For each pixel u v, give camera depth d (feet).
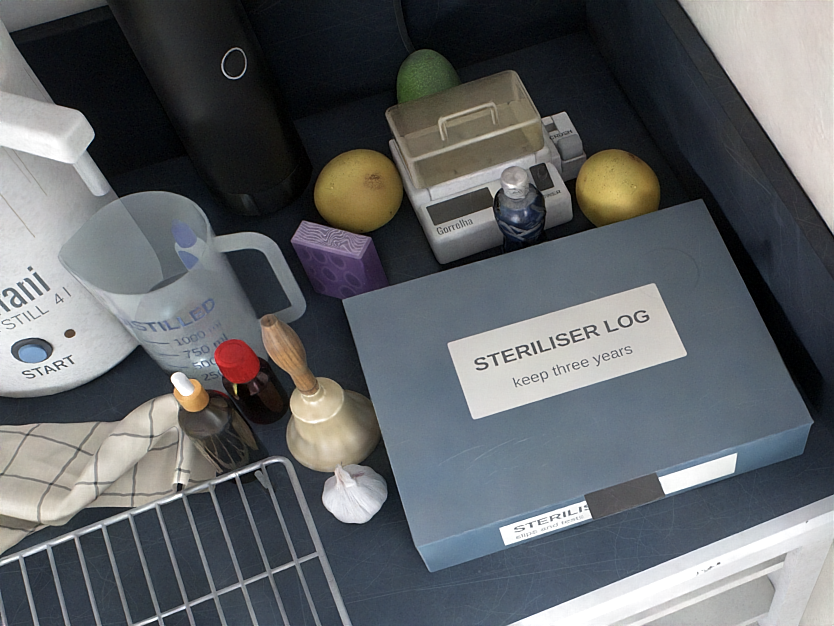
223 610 2.658
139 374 2.958
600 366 2.732
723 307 2.805
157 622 2.646
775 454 2.760
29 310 2.622
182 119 2.746
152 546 2.735
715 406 2.676
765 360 2.733
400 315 2.808
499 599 2.660
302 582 2.581
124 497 2.784
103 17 2.834
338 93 3.330
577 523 2.724
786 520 2.743
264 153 2.890
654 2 2.833
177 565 2.711
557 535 2.733
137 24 2.473
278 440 2.863
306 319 3.030
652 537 2.727
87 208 2.633
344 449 2.791
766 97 2.550
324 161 3.281
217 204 3.214
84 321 2.761
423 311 2.812
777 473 2.801
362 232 3.097
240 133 2.797
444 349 2.760
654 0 2.834
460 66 3.430
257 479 2.813
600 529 2.739
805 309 2.668
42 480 2.701
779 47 2.383
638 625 3.507
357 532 2.744
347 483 2.637
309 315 3.036
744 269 2.975
